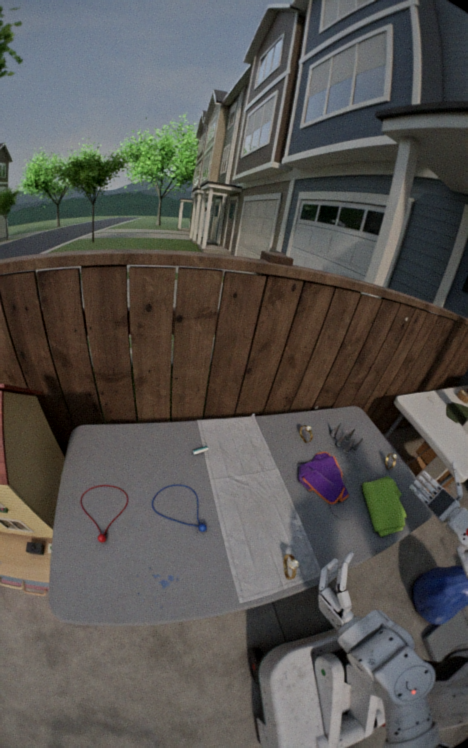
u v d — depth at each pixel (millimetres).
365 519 593
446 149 810
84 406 913
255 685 513
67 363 781
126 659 559
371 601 836
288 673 405
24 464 477
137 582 411
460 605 503
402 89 1014
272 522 581
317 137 2697
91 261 597
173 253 654
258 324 869
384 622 223
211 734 275
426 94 852
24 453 486
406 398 1167
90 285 648
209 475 681
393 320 1015
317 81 2115
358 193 2696
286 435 851
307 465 736
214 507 602
